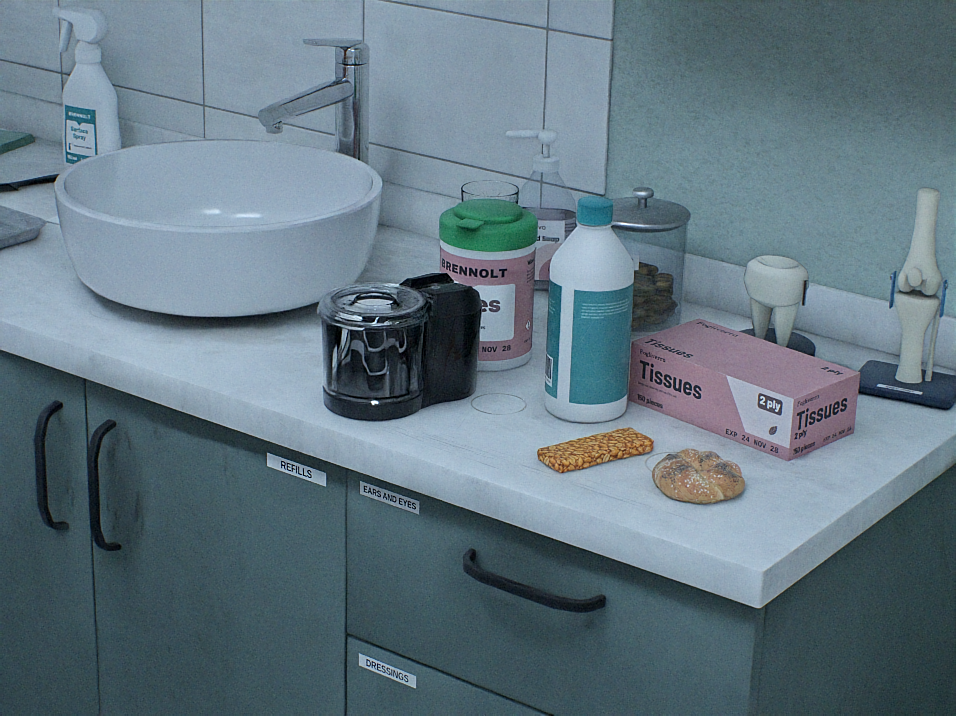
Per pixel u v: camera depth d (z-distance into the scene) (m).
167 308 2.378
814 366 2.158
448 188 2.742
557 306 2.144
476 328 2.216
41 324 2.415
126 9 3.017
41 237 2.728
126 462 2.389
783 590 1.908
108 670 2.518
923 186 2.331
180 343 2.368
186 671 2.428
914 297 2.248
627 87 2.536
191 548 2.361
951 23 2.258
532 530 2.014
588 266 2.115
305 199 2.669
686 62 2.475
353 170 2.601
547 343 2.178
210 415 2.250
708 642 1.945
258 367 2.304
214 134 2.978
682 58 2.477
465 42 2.658
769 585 1.878
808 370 2.146
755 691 1.942
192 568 2.370
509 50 2.619
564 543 2.020
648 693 2.007
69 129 2.983
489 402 2.224
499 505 2.031
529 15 2.586
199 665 2.410
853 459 2.106
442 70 2.693
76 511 2.470
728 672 1.941
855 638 2.114
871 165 2.364
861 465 2.092
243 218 2.691
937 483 2.202
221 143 2.679
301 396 2.226
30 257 2.648
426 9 2.682
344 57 2.634
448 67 2.686
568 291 2.128
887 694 2.229
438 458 2.079
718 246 2.519
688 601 1.946
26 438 2.490
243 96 2.922
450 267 2.284
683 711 1.987
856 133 2.364
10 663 2.638
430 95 2.717
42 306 2.474
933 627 2.298
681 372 2.173
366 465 2.126
